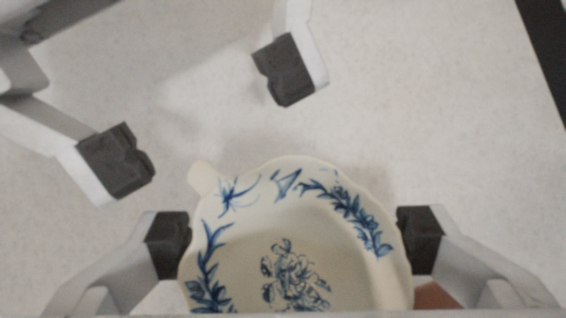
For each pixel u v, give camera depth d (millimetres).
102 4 96
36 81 89
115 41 283
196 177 116
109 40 283
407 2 292
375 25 290
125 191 90
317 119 283
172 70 283
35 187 274
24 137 81
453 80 289
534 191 285
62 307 85
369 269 117
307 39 90
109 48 282
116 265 97
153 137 279
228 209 117
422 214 111
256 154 280
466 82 289
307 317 72
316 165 113
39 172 274
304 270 135
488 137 286
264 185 117
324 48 287
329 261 133
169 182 277
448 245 101
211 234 114
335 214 122
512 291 83
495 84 290
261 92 284
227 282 117
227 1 288
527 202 284
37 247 271
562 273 281
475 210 282
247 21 287
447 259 103
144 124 279
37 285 269
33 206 273
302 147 282
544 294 82
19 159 275
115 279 98
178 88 282
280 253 135
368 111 285
